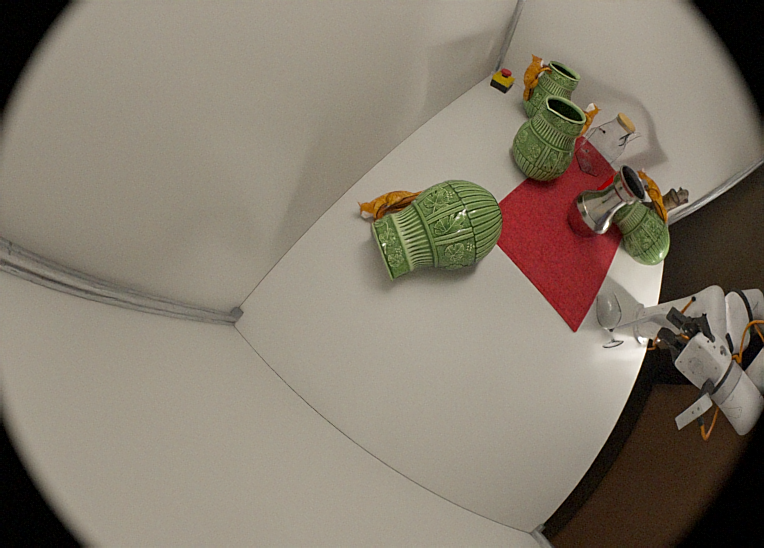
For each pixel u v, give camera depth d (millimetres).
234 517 107
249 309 488
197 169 220
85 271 137
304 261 517
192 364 253
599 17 264
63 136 59
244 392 304
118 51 60
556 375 444
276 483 184
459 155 597
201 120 183
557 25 398
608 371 436
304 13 169
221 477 139
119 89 86
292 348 468
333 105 329
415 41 333
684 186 399
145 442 103
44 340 58
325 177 456
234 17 122
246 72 184
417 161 588
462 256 398
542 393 435
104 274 165
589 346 458
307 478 226
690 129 259
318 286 503
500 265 515
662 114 330
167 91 129
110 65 63
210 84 162
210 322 391
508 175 583
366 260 518
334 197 538
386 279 507
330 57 250
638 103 387
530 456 392
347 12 202
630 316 474
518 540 267
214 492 117
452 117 639
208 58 138
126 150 129
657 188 367
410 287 502
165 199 204
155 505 62
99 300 155
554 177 504
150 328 224
